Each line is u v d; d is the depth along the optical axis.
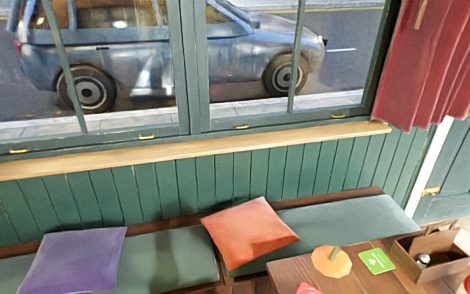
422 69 1.322
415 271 1.104
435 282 1.127
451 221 1.093
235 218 1.524
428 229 1.076
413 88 1.376
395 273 1.153
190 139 1.596
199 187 1.665
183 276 1.376
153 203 1.647
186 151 1.518
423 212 2.255
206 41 1.377
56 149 1.467
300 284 1.110
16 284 1.340
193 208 1.731
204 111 1.550
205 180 1.649
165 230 1.593
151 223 1.696
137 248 1.493
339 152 1.765
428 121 1.468
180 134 1.592
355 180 1.915
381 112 1.548
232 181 1.699
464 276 1.151
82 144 1.494
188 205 1.711
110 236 1.436
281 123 1.700
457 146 1.990
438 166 2.028
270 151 1.649
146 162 1.473
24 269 1.397
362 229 1.607
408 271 1.136
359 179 1.919
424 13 1.271
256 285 1.499
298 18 1.431
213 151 1.528
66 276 1.264
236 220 1.515
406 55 1.372
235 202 1.782
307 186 1.849
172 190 1.633
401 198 2.110
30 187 1.436
